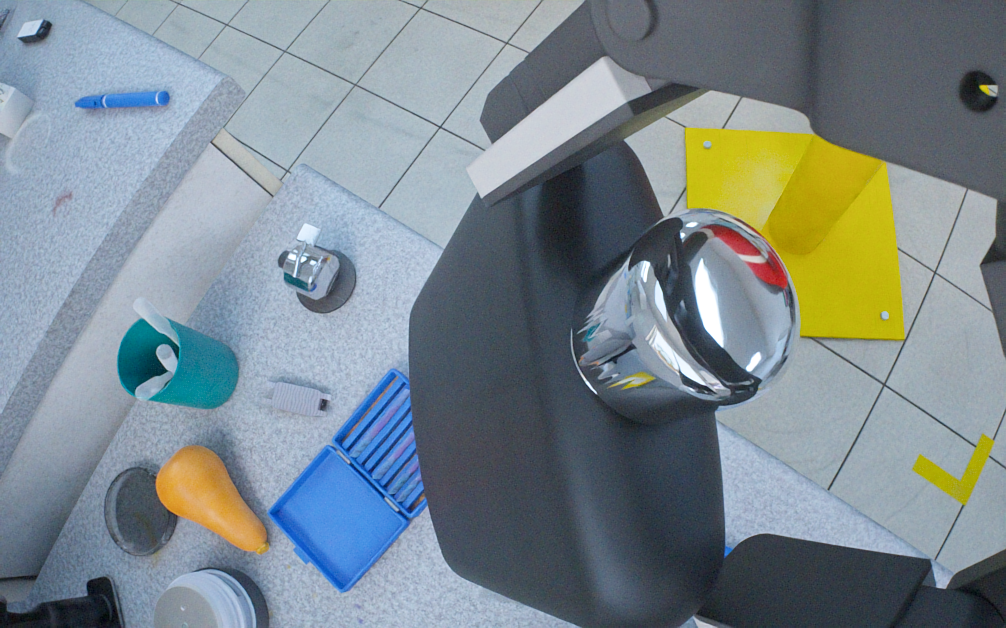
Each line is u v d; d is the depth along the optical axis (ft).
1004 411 3.623
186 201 1.929
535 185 0.313
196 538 1.808
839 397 3.906
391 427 1.736
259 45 5.668
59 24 2.066
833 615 0.255
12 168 1.888
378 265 1.926
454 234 0.470
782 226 3.967
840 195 3.231
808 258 4.145
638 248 0.239
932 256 4.002
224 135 1.932
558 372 0.297
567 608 0.315
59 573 1.869
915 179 4.164
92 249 1.690
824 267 4.107
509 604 1.600
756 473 1.569
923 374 3.818
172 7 6.152
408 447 1.712
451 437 0.474
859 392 3.886
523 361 0.319
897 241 4.083
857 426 3.833
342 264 1.927
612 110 0.197
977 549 3.427
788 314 0.240
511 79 0.253
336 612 1.674
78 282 1.682
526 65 0.241
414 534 1.695
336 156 5.120
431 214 4.807
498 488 0.380
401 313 1.871
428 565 1.666
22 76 2.031
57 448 1.925
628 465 0.283
